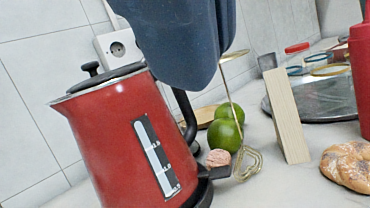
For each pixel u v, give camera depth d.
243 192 0.305
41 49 0.470
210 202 0.301
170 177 0.267
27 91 0.456
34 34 0.462
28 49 0.456
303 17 1.156
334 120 0.393
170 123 0.290
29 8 0.457
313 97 0.525
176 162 0.278
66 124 0.499
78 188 0.489
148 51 0.051
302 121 0.430
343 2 1.153
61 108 0.243
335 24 1.220
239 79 0.855
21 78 0.450
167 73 0.055
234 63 0.837
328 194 0.255
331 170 0.267
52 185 0.484
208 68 0.050
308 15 1.189
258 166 0.333
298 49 0.707
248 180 0.325
